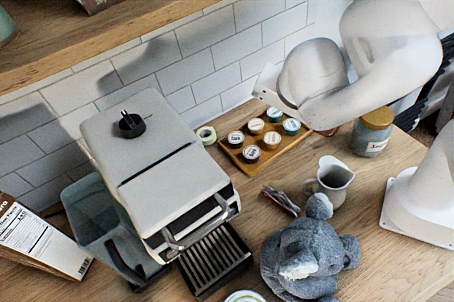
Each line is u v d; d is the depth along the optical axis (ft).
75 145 2.307
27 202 2.418
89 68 1.978
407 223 1.929
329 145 2.532
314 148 2.535
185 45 2.241
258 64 2.766
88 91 2.078
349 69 3.671
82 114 2.168
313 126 1.353
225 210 1.239
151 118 1.688
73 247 1.968
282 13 2.524
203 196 1.276
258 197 2.327
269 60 2.808
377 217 2.107
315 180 2.027
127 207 1.291
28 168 2.223
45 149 2.194
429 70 1.034
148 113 1.717
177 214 1.244
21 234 1.593
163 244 1.332
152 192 1.315
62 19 1.340
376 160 2.383
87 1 1.276
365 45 1.081
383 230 2.047
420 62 1.014
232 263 2.013
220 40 2.376
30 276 2.198
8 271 2.249
